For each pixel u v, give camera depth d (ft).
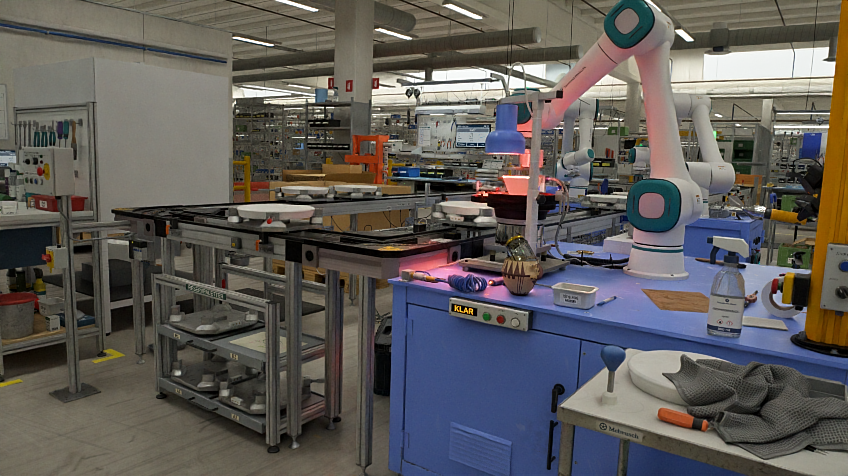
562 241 11.243
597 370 5.385
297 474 7.493
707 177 13.019
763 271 7.985
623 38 7.218
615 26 7.273
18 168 12.293
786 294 4.706
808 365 4.400
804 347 4.562
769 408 3.370
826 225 4.497
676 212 6.972
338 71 33.080
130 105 12.605
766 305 5.595
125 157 12.632
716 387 3.566
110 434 8.336
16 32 21.083
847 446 3.152
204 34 27.348
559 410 3.690
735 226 12.516
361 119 31.061
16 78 13.810
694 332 4.940
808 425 3.242
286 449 8.122
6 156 20.797
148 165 13.100
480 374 6.131
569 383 5.558
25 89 13.600
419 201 16.770
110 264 14.592
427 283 6.552
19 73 13.702
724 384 3.559
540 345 5.700
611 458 5.378
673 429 3.396
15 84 13.865
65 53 22.528
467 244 8.166
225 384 8.681
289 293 7.887
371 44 33.185
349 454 8.049
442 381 6.425
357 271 7.127
